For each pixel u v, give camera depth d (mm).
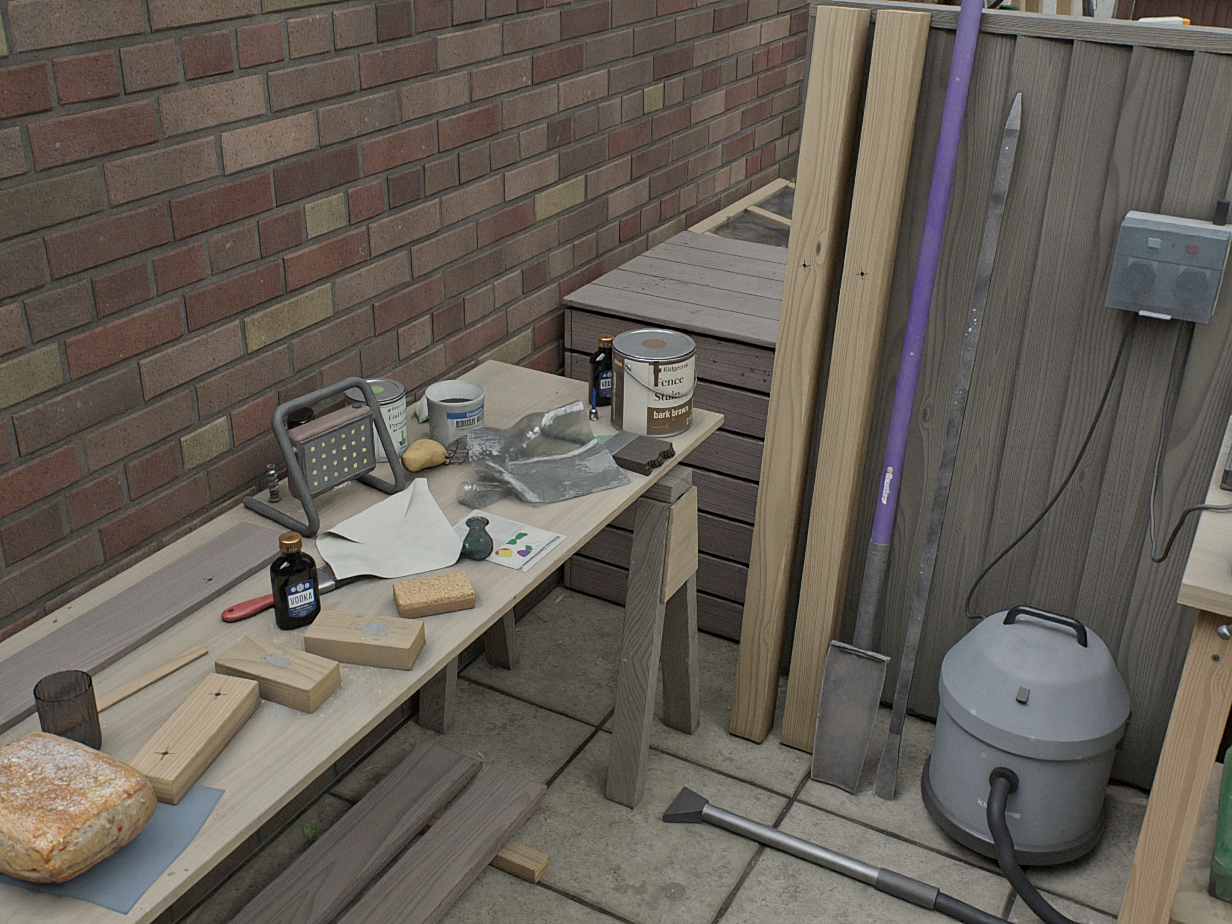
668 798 2632
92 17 1723
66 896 1374
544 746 2768
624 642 2508
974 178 2338
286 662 1692
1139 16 8982
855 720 2634
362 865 2343
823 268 2407
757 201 3783
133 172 1841
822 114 2324
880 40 2239
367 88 2247
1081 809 2384
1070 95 2200
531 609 3256
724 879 2432
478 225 2649
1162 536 2424
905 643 2540
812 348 2462
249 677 1677
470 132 2545
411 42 2326
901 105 2255
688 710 2771
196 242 1981
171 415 2016
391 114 2319
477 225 2648
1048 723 2285
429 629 1835
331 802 2600
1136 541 2458
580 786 2660
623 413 2413
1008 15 2197
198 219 1970
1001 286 2389
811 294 2431
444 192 2523
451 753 2627
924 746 2795
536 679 2985
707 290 3026
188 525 2106
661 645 2702
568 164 2912
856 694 2624
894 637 2802
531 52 2678
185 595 1880
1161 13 8909
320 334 2287
